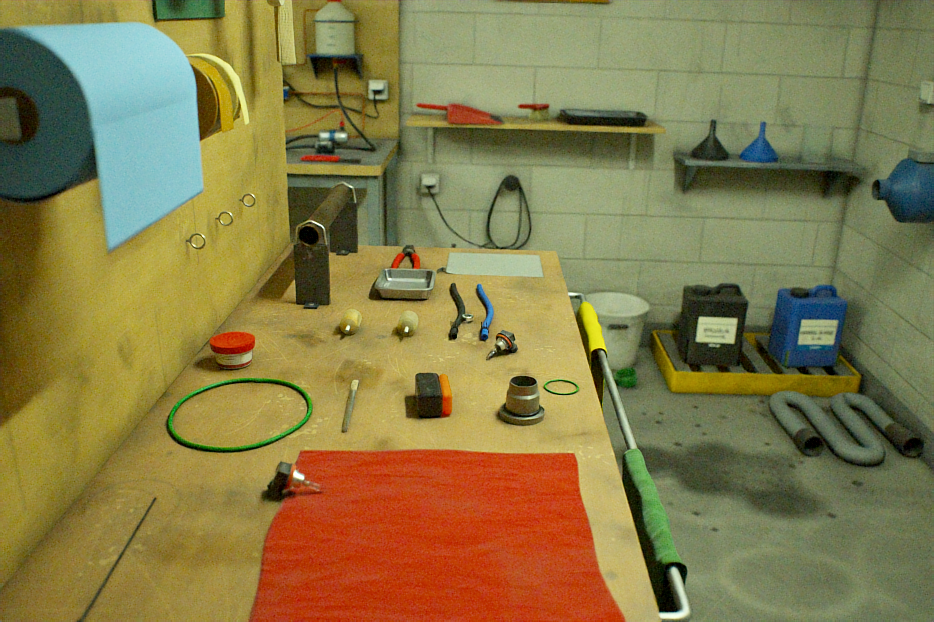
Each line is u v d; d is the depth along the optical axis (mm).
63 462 861
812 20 3265
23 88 580
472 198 3535
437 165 3490
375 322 1424
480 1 3266
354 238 1811
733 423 3065
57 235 836
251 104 1531
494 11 3278
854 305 3401
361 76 3346
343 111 3286
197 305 1271
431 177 3458
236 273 1472
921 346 2863
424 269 1636
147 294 1075
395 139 3421
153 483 927
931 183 2585
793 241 3574
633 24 3285
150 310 1086
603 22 3285
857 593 2156
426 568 799
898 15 3071
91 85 592
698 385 3286
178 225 1179
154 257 1094
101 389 947
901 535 2407
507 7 3272
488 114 3409
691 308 3281
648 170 3482
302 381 1193
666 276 3638
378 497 914
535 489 938
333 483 938
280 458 988
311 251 1465
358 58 3251
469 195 3531
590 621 733
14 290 759
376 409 1116
